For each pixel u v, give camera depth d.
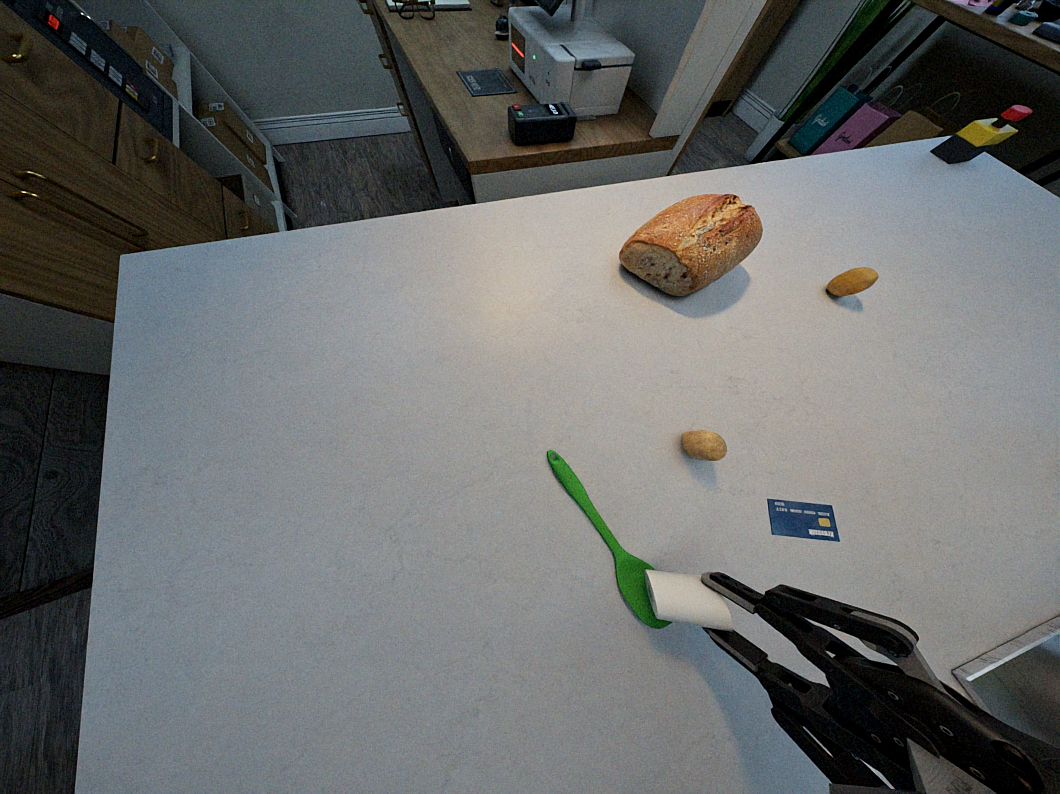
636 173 0.628
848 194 0.465
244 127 1.311
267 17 1.173
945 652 0.236
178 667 0.210
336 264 0.359
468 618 0.229
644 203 0.432
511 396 0.303
